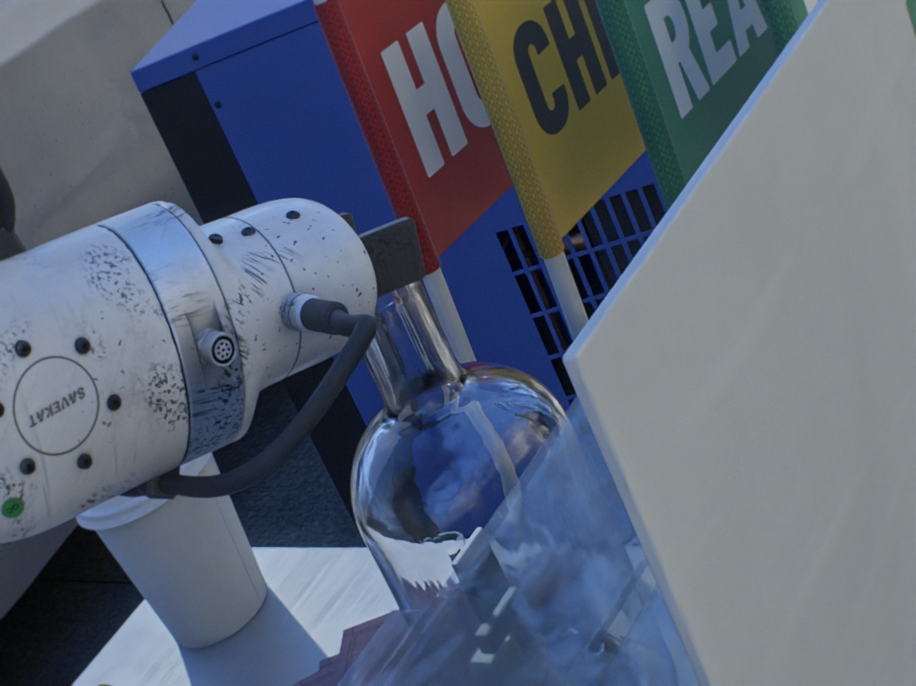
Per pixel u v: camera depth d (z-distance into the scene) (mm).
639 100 724
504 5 779
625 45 715
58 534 2856
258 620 899
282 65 2109
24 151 2799
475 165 876
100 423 503
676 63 750
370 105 810
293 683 835
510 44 781
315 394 503
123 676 911
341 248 552
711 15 778
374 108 811
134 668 913
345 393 2335
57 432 495
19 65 2798
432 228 846
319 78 2106
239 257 538
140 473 526
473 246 2175
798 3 685
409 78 839
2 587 2731
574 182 813
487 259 2179
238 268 534
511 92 779
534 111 792
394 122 829
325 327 517
